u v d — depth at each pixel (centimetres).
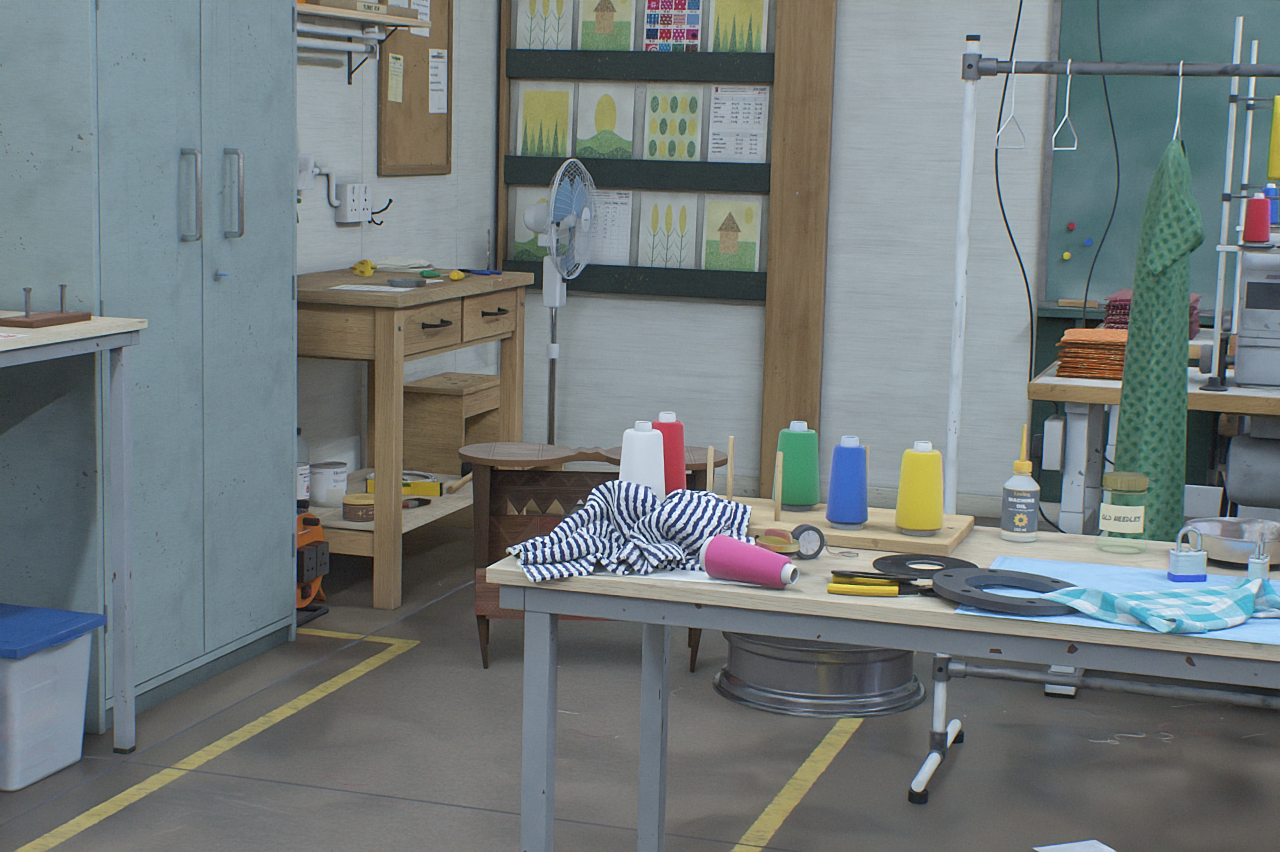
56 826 385.9
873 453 731.2
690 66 726.8
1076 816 406.3
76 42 422.2
